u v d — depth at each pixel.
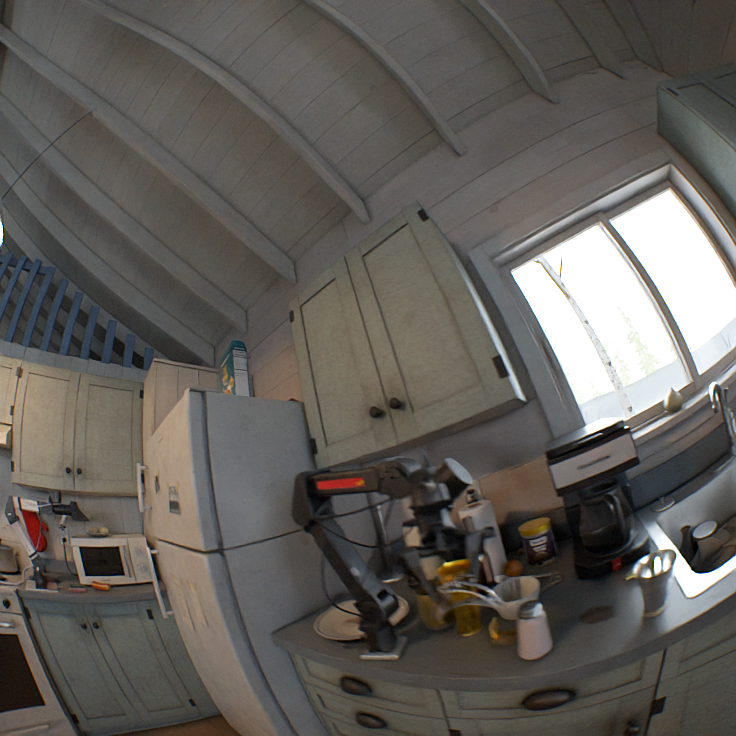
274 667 0.490
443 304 0.767
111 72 0.583
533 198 0.912
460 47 0.798
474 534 0.337
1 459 0.616
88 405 1.158
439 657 0.346
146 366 2.132
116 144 1.057
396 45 0.836
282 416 0.987
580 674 0.156
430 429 0.724
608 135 0.674
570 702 0.143
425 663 0.337
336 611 0.634
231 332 2.299
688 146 0.339
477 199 1.071
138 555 0.979
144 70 0.704
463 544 0.353
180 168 1.257
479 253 1.021
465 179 1.119
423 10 0.637
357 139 1.258
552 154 0.858
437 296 0.783
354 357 0.938
